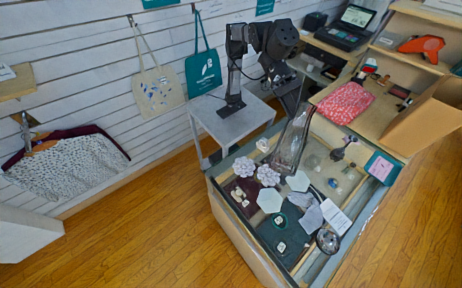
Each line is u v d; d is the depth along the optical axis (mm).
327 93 1149
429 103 688
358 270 1307
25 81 658
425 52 1064
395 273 1305
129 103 1157
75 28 771
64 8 714
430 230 1501
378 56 1249
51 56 787
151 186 1638
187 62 1203
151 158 1650
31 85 645
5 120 815
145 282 1216
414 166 1894
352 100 1073
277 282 715
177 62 1193
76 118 1007
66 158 981
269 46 429
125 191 1599
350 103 1031
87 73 904
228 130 940
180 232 1414
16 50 703
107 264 1268
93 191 1445
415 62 1010
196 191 1626
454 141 2141
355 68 1267
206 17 1123
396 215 1566
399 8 940
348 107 1003
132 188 1619
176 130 1626
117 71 989
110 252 1313
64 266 1251
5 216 1019
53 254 1291
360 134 940
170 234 1402
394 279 1283
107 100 1056
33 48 729
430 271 1322
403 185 1750
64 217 1414
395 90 1178
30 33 706
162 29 1012
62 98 913
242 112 1030
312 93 2183
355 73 1316
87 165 1092
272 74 471
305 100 2129
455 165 1924
